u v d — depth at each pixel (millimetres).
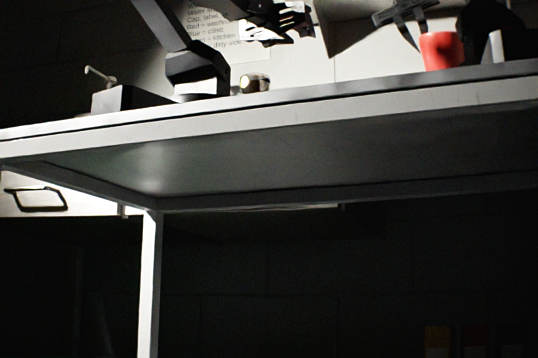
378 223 1526
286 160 946
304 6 1169
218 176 1068
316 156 918
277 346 1737
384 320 1637
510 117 707
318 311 1716
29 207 1452
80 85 2232
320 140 836
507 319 1504
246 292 1813
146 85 2119
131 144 783
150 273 1240
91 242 1943
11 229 1692
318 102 679
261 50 1978
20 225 1636
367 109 651
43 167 998
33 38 2384
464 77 607
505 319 1506
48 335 2042
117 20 2237
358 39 1860
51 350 2024
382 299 1654
